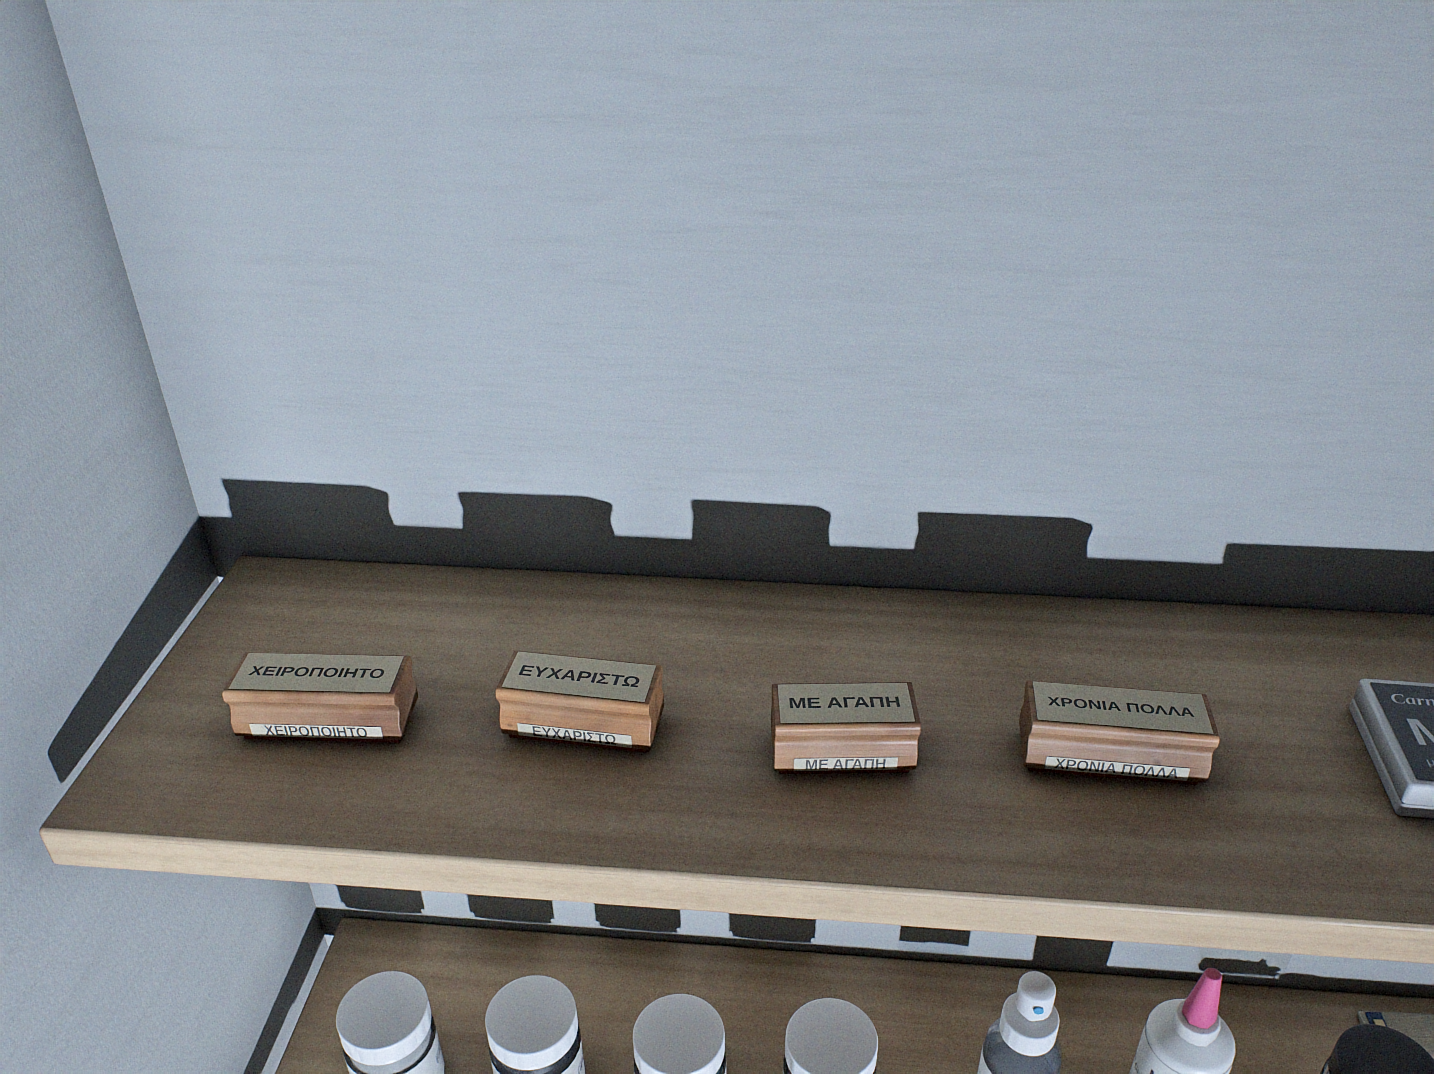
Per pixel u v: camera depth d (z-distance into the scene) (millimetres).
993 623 496
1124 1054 608
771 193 428
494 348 473
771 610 504
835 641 487
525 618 501
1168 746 411
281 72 420
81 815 412
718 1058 547
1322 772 424
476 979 647
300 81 421
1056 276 435
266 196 446
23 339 411
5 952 416
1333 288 428
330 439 504
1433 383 444
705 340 462
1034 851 396
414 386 486
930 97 404
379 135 429
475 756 434
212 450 513
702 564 522
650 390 476
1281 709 451
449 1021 626
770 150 419
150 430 491
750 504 502
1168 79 394
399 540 530
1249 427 461
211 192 447
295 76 420
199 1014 554
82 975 462
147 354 486
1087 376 456
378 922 678
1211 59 389
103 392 458
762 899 391
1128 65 393
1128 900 379
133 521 482
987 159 414
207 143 437
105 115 435
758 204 430
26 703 421
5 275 400
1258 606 504
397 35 409
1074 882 385
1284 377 448
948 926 390
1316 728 443
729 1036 618
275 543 538
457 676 471
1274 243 421
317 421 499
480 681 468
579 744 438
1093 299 438
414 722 449
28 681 422
